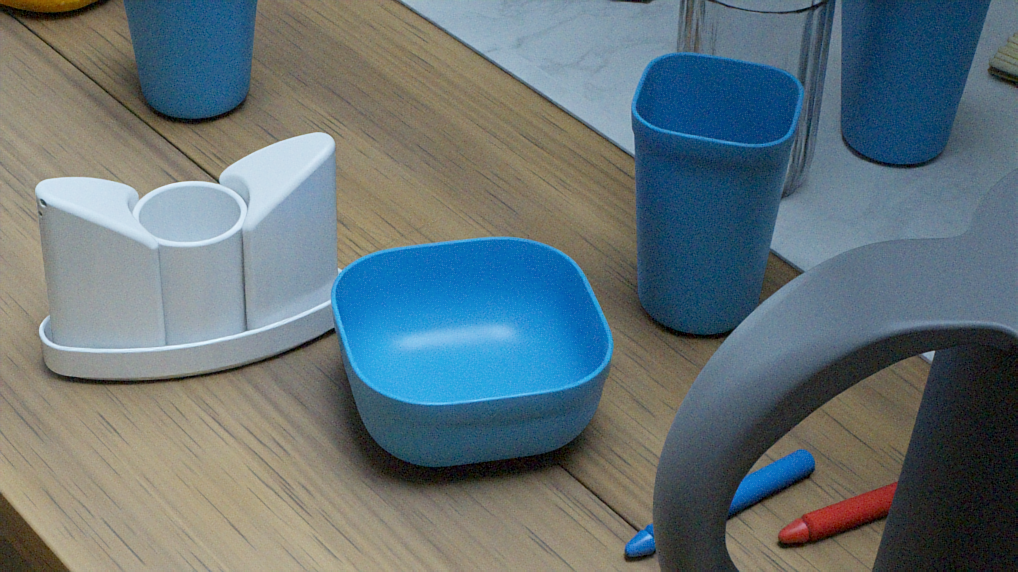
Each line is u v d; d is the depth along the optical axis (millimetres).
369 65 1044
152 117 1018
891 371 856
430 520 805
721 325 869
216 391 866
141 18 979
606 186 959
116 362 864
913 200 939
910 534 529
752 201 820
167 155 993
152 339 860
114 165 990
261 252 845
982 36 1043
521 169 972
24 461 841
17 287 924
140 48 995
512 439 800
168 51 981
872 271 485
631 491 812
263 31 1073
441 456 803
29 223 959
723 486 503
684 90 859
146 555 799
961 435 495
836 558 780
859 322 475
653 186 831
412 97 1021
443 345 868
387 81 1032
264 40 1066
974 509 496
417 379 856
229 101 1008
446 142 991
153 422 854
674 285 860
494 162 977
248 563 794
